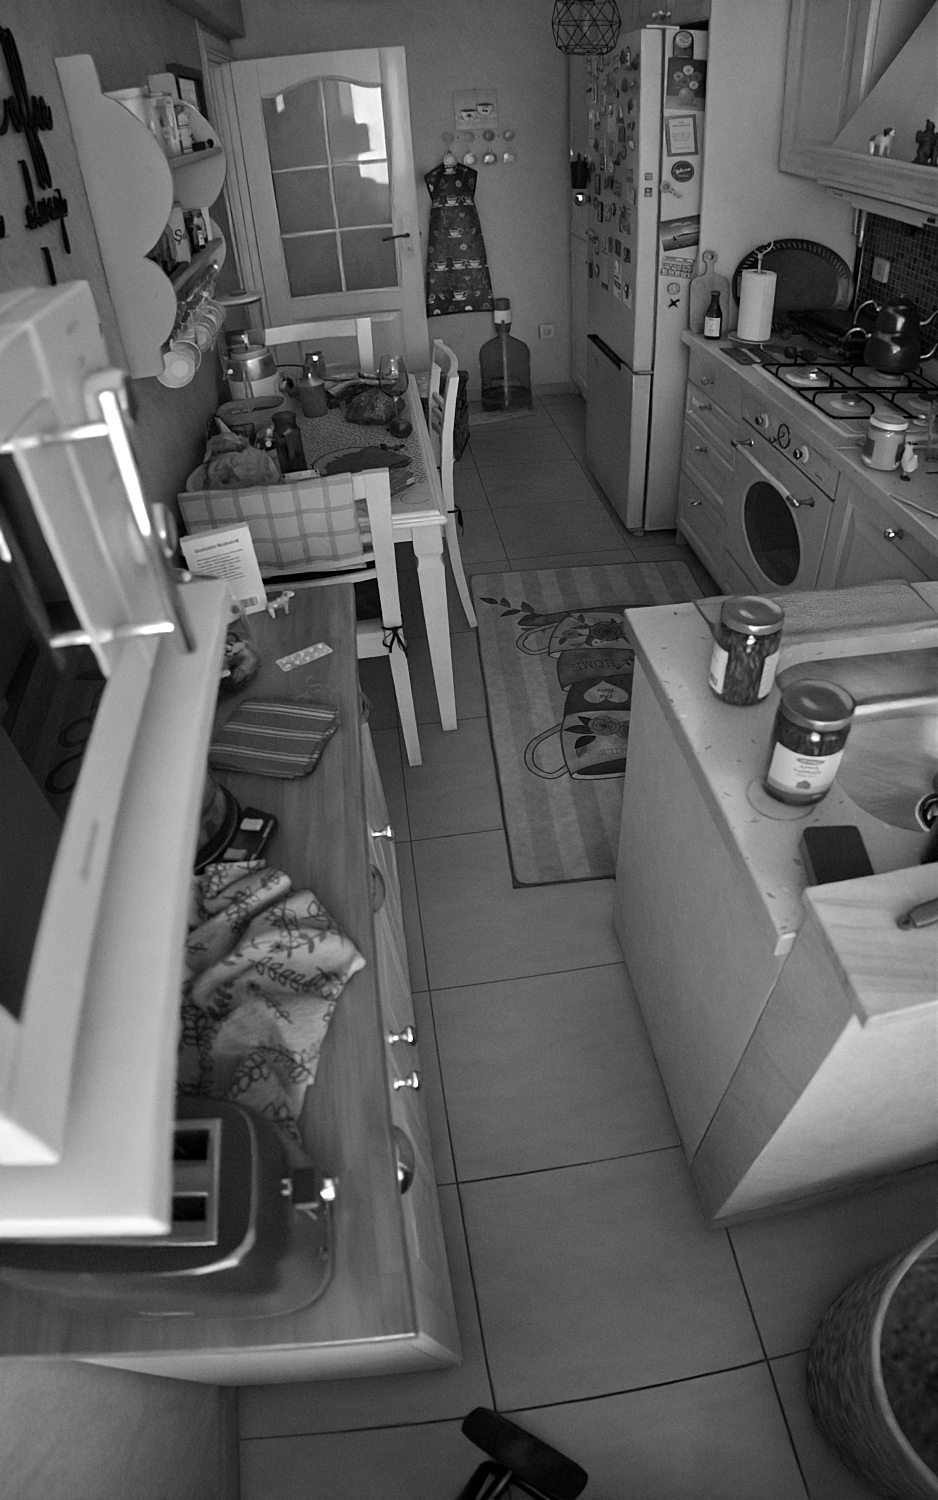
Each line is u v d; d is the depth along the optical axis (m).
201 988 0.832
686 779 1.198
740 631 1.066
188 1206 0.559
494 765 2.342
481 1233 1.397
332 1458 1.081
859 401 2.032
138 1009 0.359
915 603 1.337
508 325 4.105
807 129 2.030
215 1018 0.825
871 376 2.256
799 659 1.285
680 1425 1.115
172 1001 0.374
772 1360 1.188
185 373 1.752
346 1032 0.839
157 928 0.394
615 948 1.880
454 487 3.692
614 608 2.909
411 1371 1.131
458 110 3.429
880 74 1.704
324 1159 0.733
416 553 2.012
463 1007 1.774
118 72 1.523
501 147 3.597
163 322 1.566
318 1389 1.170
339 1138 0.749
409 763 2.344
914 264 2.240
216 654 0.579
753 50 1.990
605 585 3.024
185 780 0.474
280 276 3.777
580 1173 1.484
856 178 1.690
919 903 0.775
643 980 1.680
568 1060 1.672
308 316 3.948
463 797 2.252
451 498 2.490
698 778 1.087
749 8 1.903
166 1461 0.870
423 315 4.030
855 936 0.751
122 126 1.273
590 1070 1.652
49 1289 0.499
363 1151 0.740
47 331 0.385
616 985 1.806
